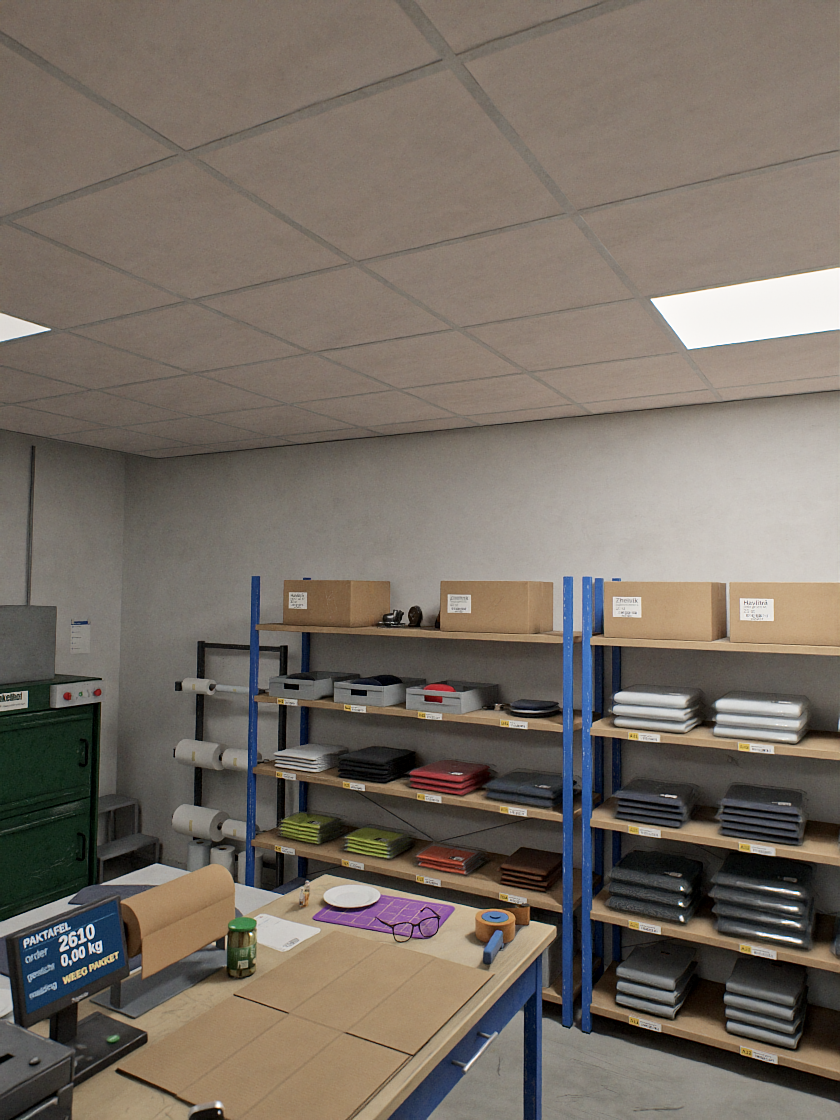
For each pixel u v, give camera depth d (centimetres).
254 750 426.1
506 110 143.6
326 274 219.5
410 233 193.6
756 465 355.7
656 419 378.4
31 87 138.2
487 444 421.1
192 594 520.1
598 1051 318.4
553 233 192.8
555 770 394.6
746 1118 278.8
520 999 207.5
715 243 197.5
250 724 426.5
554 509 401.2
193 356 298.8
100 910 167.3
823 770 337.2
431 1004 178.9
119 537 552.2
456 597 374.6
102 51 128.8
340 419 407.9
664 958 339.7
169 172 166.2
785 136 150.9
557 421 402.6
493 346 283.0
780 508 350.1
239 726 495.4
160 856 522.4
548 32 123.1
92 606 532.3
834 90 136.9
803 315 248.6
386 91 138.4
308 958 200.6
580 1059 312.8
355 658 455.6
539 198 175.6
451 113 144.6
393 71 133.1
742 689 354.3
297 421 414.0
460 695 370.0
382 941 212.3
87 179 169.4
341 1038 165.1
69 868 446.8
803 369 308.0
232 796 495.5
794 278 219.4
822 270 213.3
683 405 370.6
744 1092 293.2
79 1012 175.5
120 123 148.7
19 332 273.0
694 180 167.3
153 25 122.7
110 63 131.7
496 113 144.1
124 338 277.9
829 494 341.0
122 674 548.8
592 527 391.2
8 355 300.0
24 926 242.8
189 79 135.7
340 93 139.1
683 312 247.0
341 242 199.0
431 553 434.6
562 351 288.1
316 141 154.1
